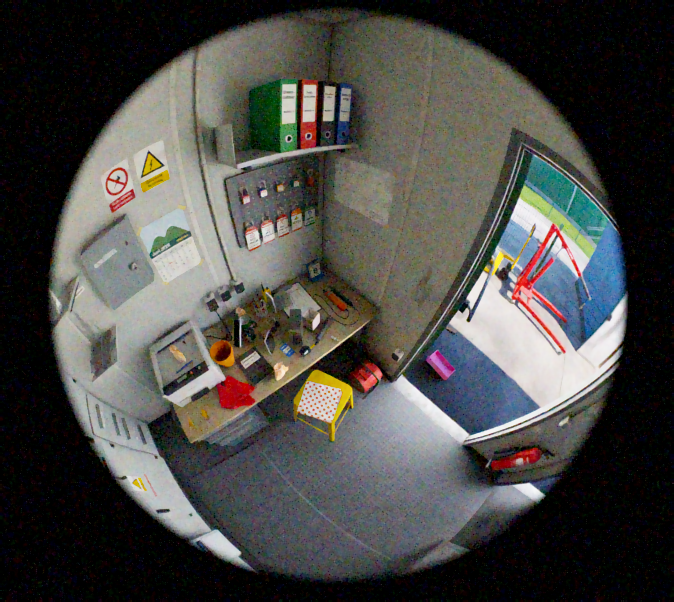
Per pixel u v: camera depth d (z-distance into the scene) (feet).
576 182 0.904
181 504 2.248
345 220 4.311
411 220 3.130
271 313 4.692
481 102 1.258
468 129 1.647
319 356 4.098
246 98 1.963
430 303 3.658
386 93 2.040
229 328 4.346
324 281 5.418
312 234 4.940
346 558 2.219
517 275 9.910
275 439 4.857
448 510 3.159
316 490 3.934
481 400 5.623
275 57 1.587
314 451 4.732
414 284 3.755
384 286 4.405
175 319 3.484
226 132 1.758
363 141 2.902
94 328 1.915
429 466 4.345
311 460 4.545
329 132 2.430
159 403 4.083
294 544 2.537
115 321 2.323
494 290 9.212
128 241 1.844
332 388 3.987
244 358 3.881
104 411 2.127
